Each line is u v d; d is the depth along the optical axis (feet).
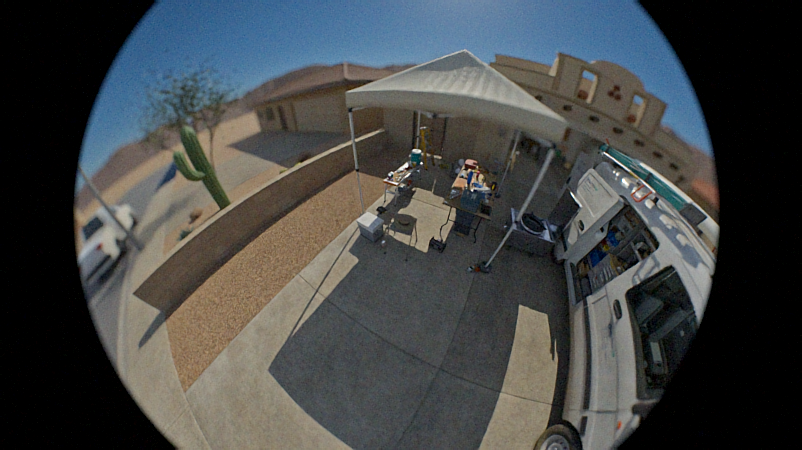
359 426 3.001
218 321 4.829
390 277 7.571
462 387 3.961
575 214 5.373
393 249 8.315
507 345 4.888
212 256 6.921
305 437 2.408
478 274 7.559
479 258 8.287
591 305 3.500
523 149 24.700
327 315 6.056
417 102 4.894
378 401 3.718
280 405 3.079
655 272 1.536
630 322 1.719
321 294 6.770
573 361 2.972
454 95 4.207
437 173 15.453
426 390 4.000
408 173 11.782
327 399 3.601
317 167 12.678
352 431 2.842
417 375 4.426
